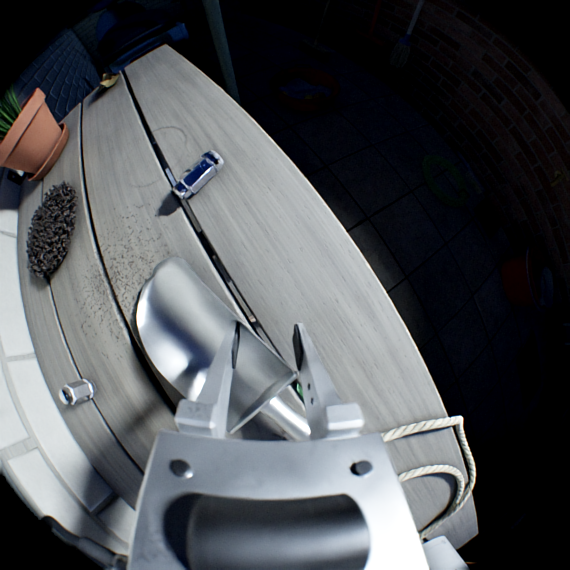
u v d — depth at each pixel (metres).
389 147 1.010
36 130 0.126
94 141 0.205
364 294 0.180
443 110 0.864
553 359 0.850
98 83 0.911
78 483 0.116
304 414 0.171
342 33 0.913
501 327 0.909
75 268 0.186
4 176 0.152
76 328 0.180
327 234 0.185
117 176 0.196
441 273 0.943
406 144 1.014
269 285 0.182
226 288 0.185
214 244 0.186
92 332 0.179
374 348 0.176
